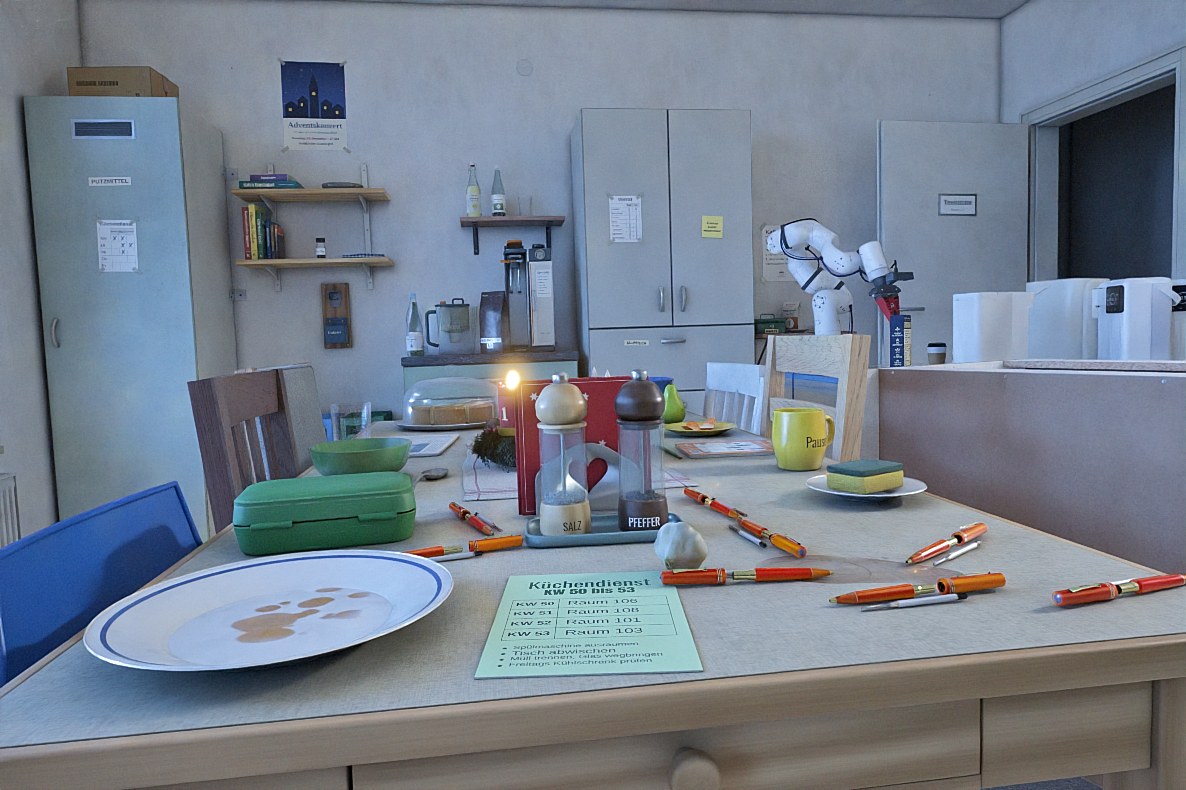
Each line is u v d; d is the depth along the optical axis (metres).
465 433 1.820
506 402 1.238
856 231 4.131
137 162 3.106
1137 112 5.092
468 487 1.129
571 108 3.874
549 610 0.606
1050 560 0.697
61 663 0.537
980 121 4.189
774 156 4.039
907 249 3.830
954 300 2.517
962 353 2.500
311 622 0.588
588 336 3.528
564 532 0.806
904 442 1.623
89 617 0.732
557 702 0.457
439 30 3.759
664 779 0.511
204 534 3.240
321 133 3.714
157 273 3.145
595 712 0.460
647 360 3.553
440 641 0.555
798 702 0.478
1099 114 5.403
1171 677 0.516
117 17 3.554
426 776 0.488
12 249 2.956
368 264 3.677
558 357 3.485
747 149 3.552
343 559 0.705
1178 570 1.166
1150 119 4.996
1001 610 0.579
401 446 1.177
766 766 0.520
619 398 0.817
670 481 1.124
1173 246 3.166
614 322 3.519
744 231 3.576
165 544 0.875
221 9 3.614
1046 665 0.501
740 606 0.606
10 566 0.621
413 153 3.781
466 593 0.659
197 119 3.326
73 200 3.082
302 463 1.715
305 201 3.707
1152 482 1.192
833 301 2.879
